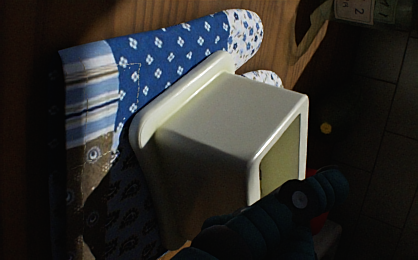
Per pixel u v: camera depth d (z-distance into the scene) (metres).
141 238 0.278
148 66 0.234
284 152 0.279
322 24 0.482
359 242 0.693
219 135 0.229
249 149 0.218
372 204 0.669
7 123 0.186
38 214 0.218
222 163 0.218
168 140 0.235
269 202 0.123
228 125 0.235
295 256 0.121
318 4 0.454
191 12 0.274
